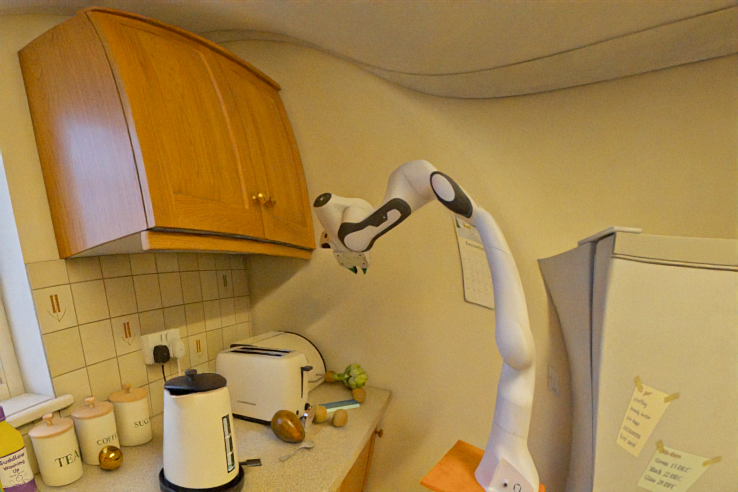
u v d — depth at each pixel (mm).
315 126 679
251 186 678
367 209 589
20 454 729
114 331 935
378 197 703
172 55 393
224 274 1170
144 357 1026
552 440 463
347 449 734
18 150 601
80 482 827
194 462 634
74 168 588
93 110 464
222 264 1148
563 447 392
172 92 447
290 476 686
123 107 424
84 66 390
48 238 736
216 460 628
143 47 350
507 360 324
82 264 808
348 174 731
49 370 850
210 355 1238
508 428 392
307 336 1207
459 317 696
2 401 960
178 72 428
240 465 691
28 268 726
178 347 1031
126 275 902
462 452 608
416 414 982
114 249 765
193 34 345
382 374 1033
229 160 606
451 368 803
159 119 467
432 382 885
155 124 460
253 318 1354
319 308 1113
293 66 467
